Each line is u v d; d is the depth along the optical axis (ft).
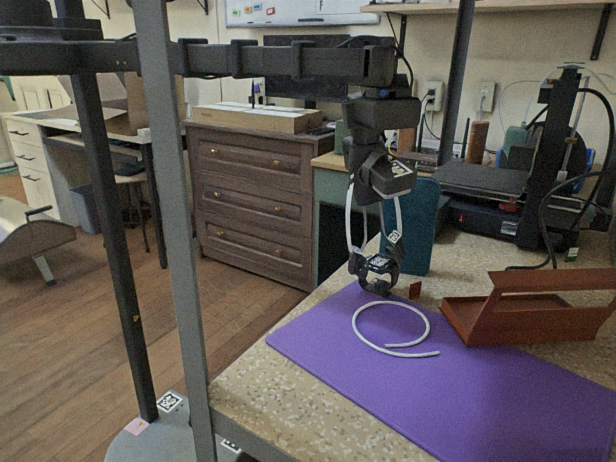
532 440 1.463
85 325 6.049
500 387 1.689
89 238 8.753
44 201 9.077
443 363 1.815
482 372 1.766
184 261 1.349
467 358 1.845
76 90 2.696
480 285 2.437
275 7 6.954
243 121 6.214
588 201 2.582
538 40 5.200
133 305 3.400
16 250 6.641
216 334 5.878
